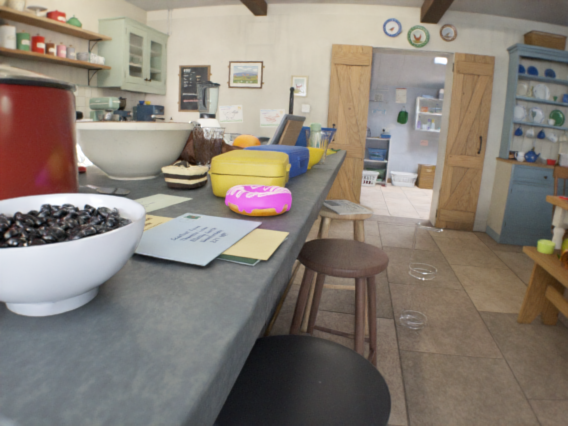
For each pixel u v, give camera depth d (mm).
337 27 3823
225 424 472
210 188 739
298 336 705
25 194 353
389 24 3689
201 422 180
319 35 3882
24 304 225
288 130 1302
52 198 315
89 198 324
